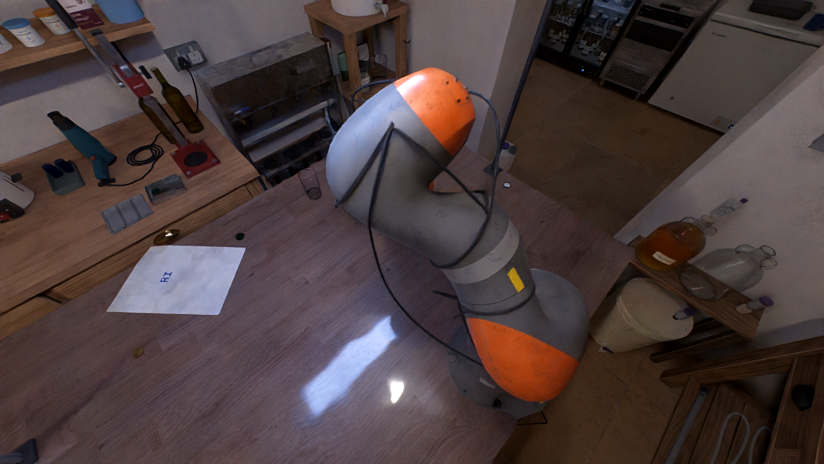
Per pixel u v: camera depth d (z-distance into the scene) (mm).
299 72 1540
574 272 1010
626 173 2556
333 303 948
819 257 1084
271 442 742
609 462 1434
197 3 1347
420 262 1033
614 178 2522
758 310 1283
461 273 426
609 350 1652
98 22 1074
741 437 1319
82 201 1215
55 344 880
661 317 1436
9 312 1020
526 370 446
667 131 2881
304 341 881
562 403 1573
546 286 512
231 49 1541
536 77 3467
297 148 1925
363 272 1011
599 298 956
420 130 333
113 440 747
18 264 1049
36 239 1109
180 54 1374
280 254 1053
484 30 1502
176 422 767
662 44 2768
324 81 1664
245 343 878
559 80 3426
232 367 841
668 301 1483
